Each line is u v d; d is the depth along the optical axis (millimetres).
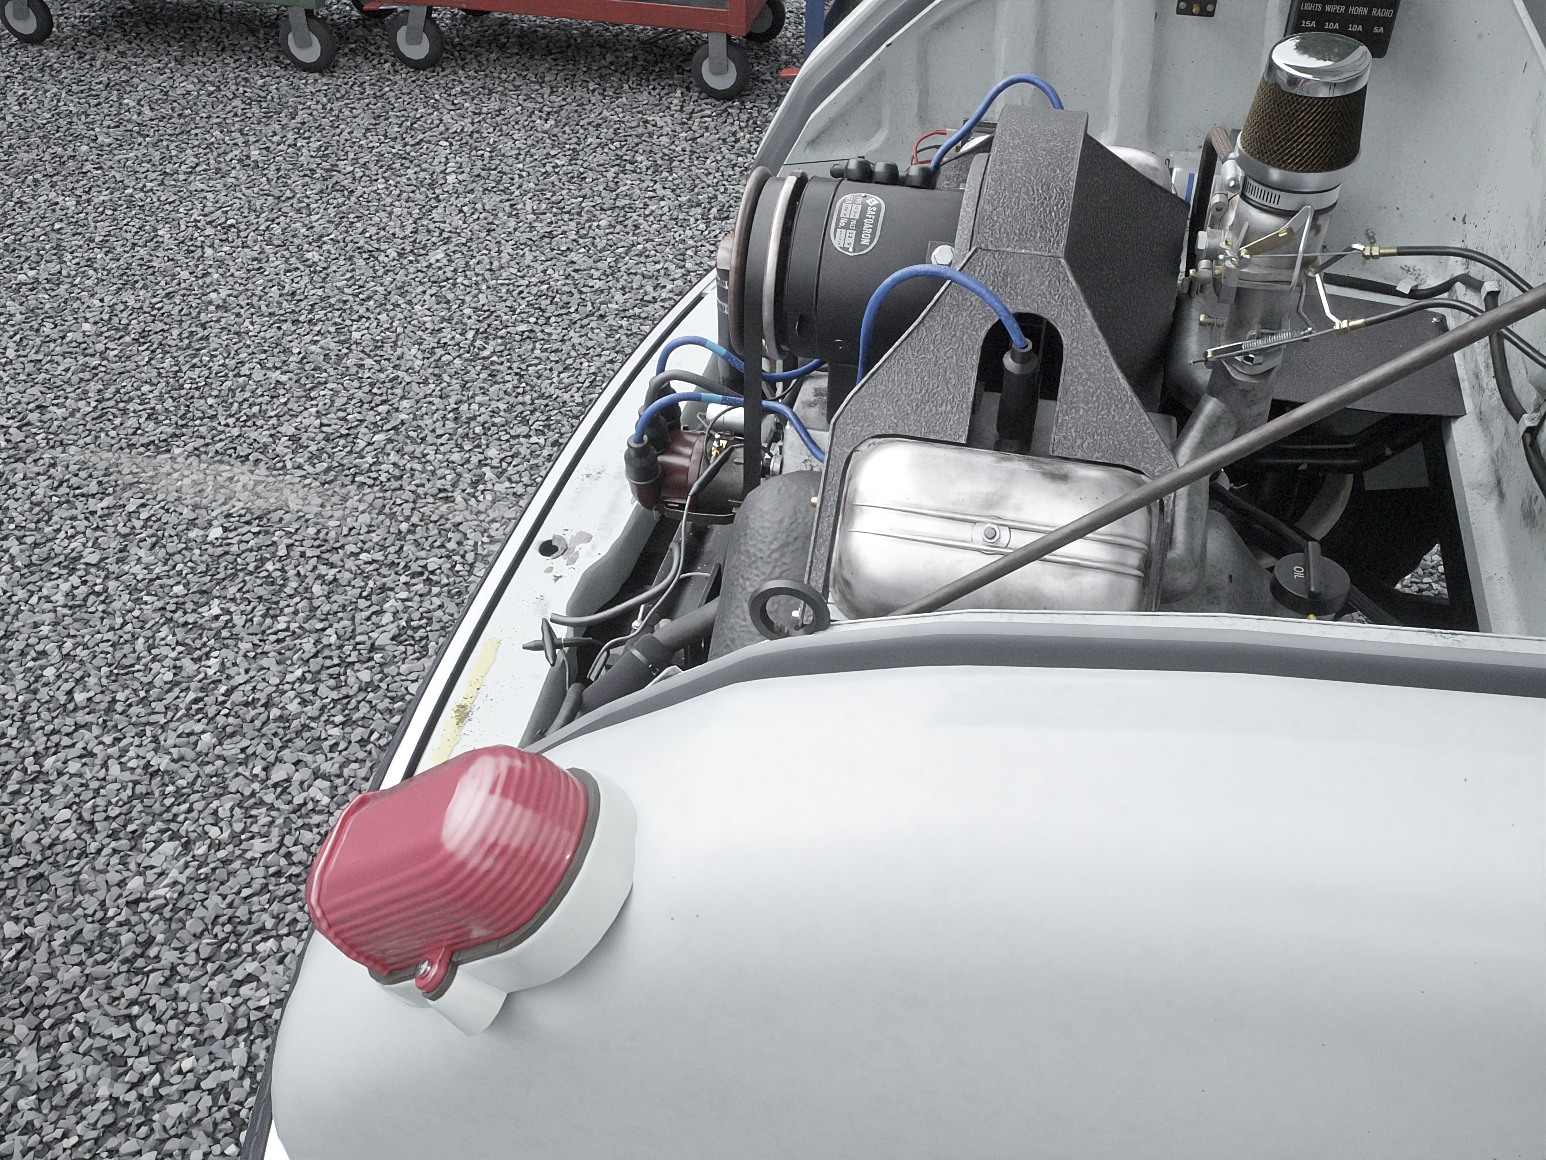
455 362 2314
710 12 2932
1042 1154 565
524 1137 644
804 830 534
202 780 1653
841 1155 596
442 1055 620
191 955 1480
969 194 991
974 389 936
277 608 1880
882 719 546
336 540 1984
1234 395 1063
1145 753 516
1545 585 1031
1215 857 493
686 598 1218
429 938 574
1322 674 552
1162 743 516
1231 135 1443
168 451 2136
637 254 2585
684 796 564
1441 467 1367
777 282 1075
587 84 3153
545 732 1178
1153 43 1417
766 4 3259
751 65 3234
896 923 521
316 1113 694
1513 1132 503
